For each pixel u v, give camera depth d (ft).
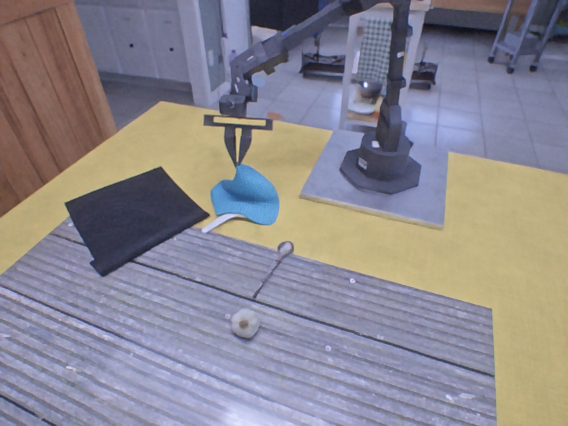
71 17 5.203
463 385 1.812
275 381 1.843
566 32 13.544
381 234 2.626
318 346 1.983
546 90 10.526
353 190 2.920
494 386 1.804
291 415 1.721
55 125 5.431
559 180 3.091
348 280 2.315
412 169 3.079
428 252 2.492
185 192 3.001
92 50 10.425
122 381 1.845
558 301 2.180
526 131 8.714
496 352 1.946
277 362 1.918
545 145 8.234
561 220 2.716
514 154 7.955
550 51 13.159
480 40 14.051
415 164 3.135
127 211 2.822
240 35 10.530
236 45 10.686
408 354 1.941
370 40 6.757
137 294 2.247
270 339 2.017
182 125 3.860
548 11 14.342
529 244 2.536
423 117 9.250
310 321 2.099
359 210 2.800
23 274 2.368
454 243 2.552
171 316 2.130
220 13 8.822
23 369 1.888
